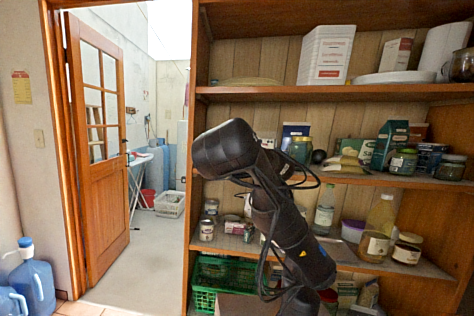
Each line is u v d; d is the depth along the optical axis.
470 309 1.107
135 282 2.121
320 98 0.970
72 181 1.697
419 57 0.995
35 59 1.430
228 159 0.387
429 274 0.871
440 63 0.865
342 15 0.869
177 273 2.258
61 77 1.506
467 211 0.829
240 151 0.375
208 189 1.359
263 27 0.992
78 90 1.625
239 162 0.386
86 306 1.838
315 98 0.974
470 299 1.110
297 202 1.263
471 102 0.833
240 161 0.384
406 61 0.956
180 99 4.462
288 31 1.029
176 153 4.751
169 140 4.716
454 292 0.850
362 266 0.912
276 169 0.592
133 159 3.066
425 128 1.009
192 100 0.882
